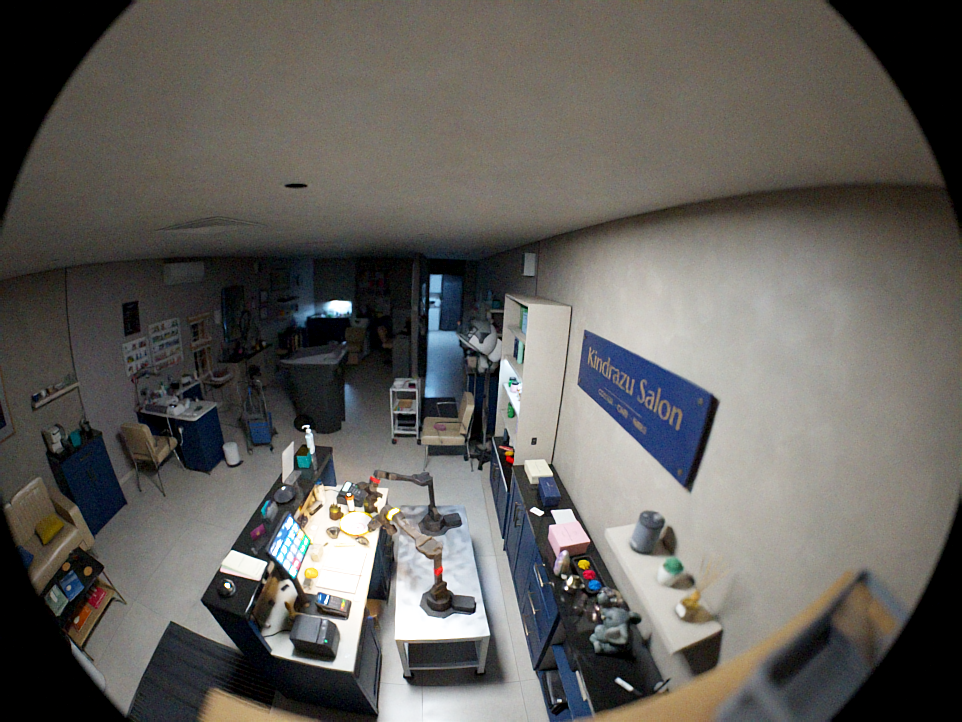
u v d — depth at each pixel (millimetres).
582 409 2007
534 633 1544
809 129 270
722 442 849
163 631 1052
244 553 1100
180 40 153
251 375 5809
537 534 1719
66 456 1228
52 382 1281
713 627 642
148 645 858
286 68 327
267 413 3662
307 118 528
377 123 606
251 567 1037
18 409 746
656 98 397
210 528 2252
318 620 1040
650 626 995
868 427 350
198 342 4113
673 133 508
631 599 1188
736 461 777
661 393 1159
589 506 1788
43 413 1115
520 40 313
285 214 1635
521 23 274
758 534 628
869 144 182
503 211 1706
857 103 130
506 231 2562
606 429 1674
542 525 1794
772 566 542
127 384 2543
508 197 1360
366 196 1368
